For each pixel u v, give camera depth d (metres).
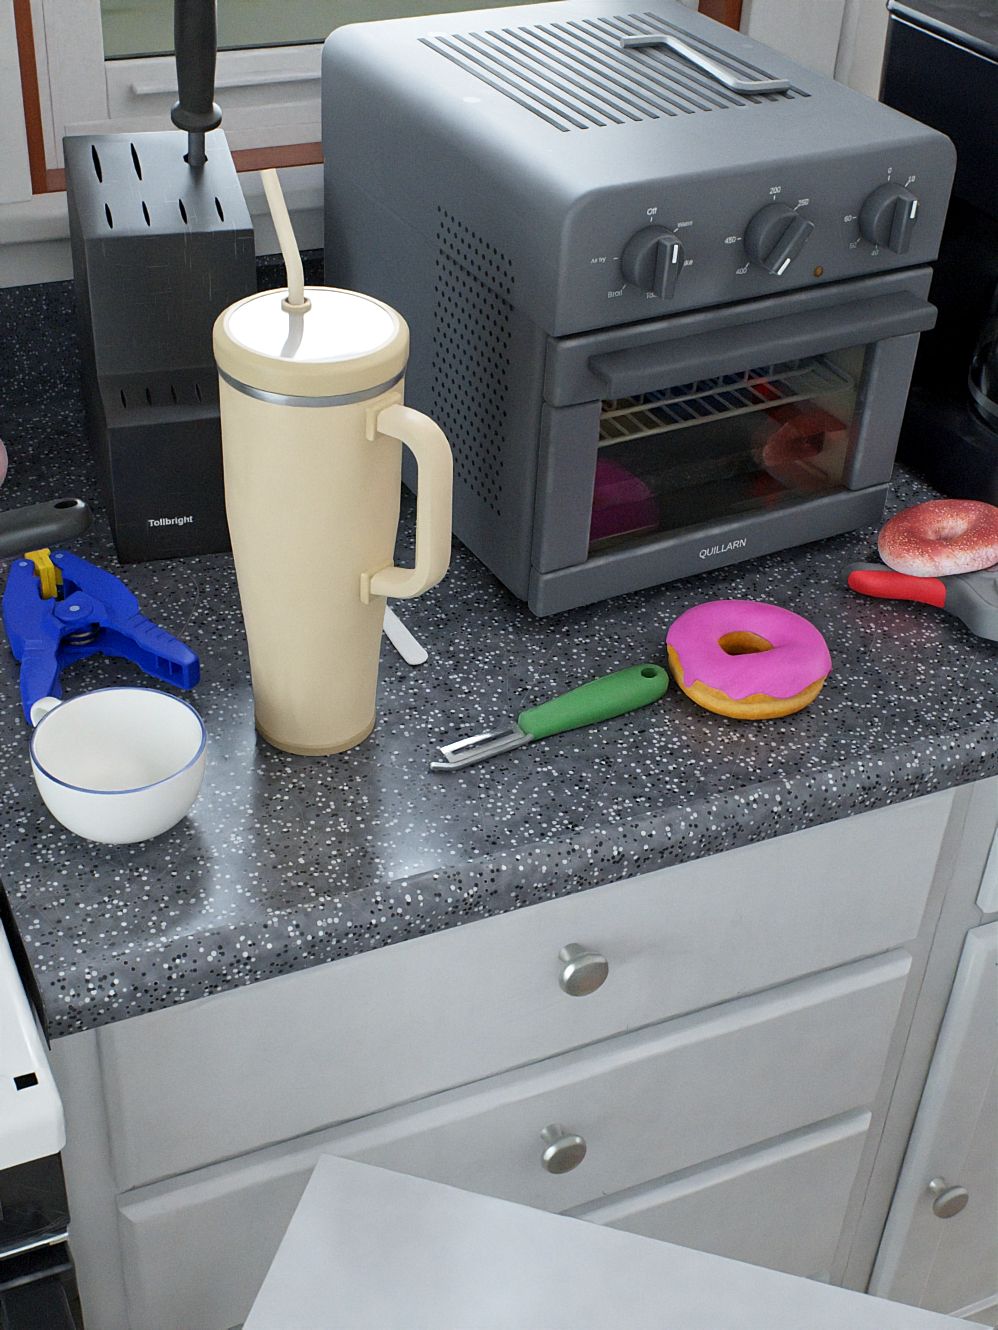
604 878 1.040
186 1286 1.127
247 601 1.025
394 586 0.992
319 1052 1.057
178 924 0.956
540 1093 1.172
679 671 1.132
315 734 1.067
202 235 1.179
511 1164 1.202
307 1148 1.115
